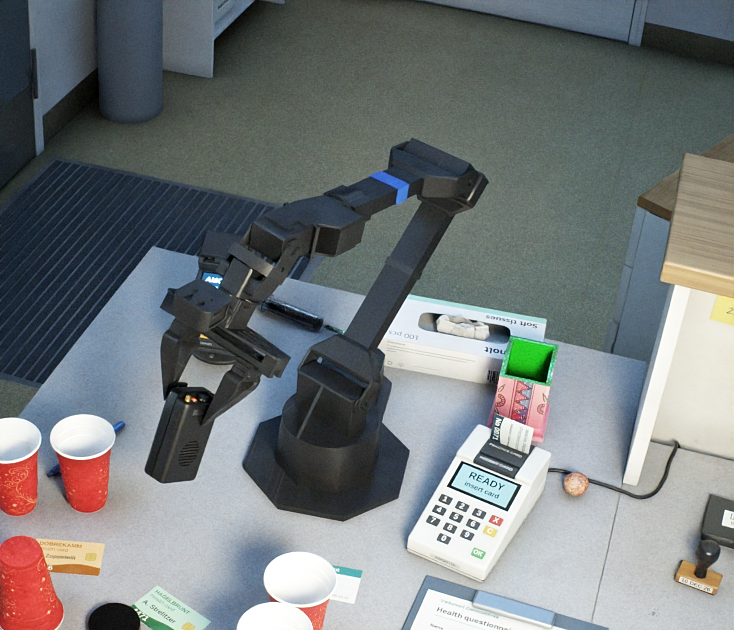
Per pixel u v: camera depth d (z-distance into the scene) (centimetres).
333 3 478.6
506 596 153.6
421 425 177.8
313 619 139.3
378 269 338.5
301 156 383.0
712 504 166.6
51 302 315.7
